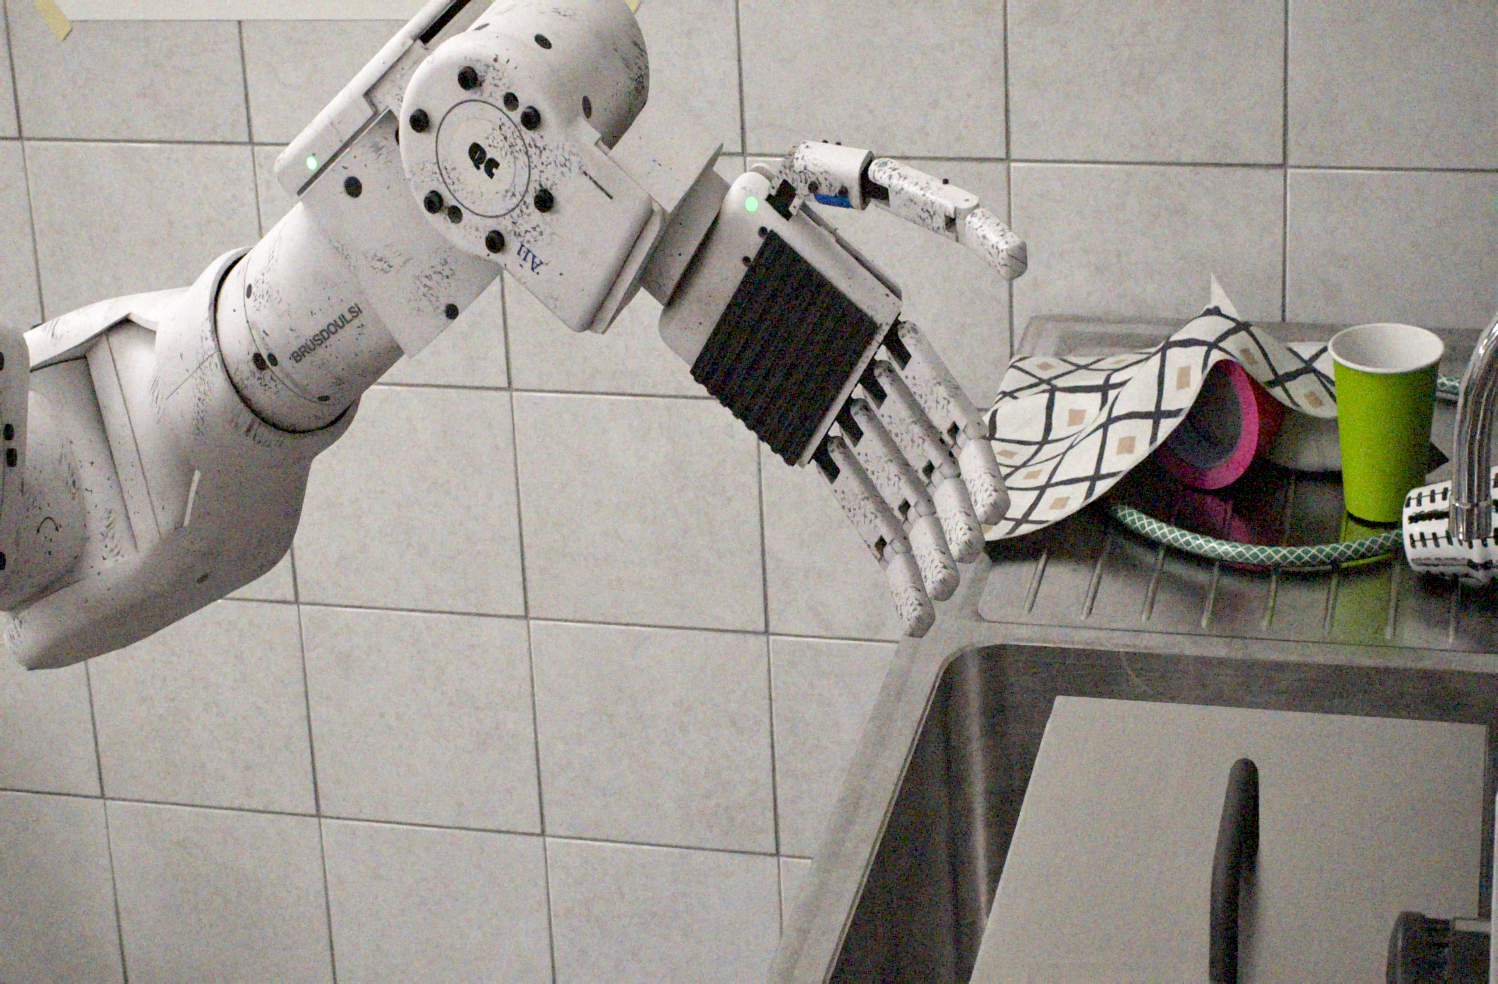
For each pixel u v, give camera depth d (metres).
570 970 3.124
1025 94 2.705
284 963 3.217
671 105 1.269
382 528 3.019
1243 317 2.716
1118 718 1.420
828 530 2.890
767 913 3.041
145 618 1.486
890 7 2.713
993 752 2.215
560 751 3.045
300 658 3.092
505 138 1.231
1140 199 2.707
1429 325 2.673
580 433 2.928
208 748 3.156
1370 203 2.653
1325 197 2.662
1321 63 2.626
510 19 1.250
